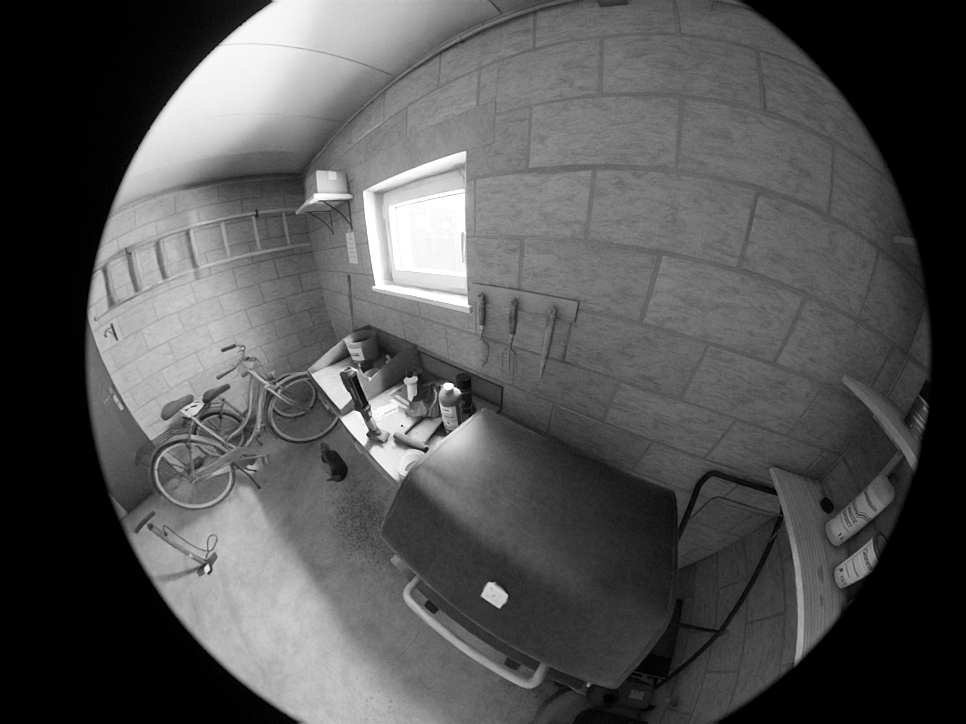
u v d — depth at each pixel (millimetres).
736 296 381
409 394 962
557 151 456
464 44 370
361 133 756
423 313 1047
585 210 495
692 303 449
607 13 181
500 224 635
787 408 368
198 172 473
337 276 1522
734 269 363
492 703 336
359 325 1612
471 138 545
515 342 805
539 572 285
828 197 152
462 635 634
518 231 616
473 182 616
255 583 507
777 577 267
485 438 553
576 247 550
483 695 372
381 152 750
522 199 565
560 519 366
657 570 259
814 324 275
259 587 502
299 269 1648
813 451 326
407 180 845
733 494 535
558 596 256
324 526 991
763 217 278
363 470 1418
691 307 453
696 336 471
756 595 295
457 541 344
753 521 504
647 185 394
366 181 880
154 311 549
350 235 1155
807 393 322
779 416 387
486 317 831
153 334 566
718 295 406
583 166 446
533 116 434
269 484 1104
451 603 292
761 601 258
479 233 688
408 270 1130
